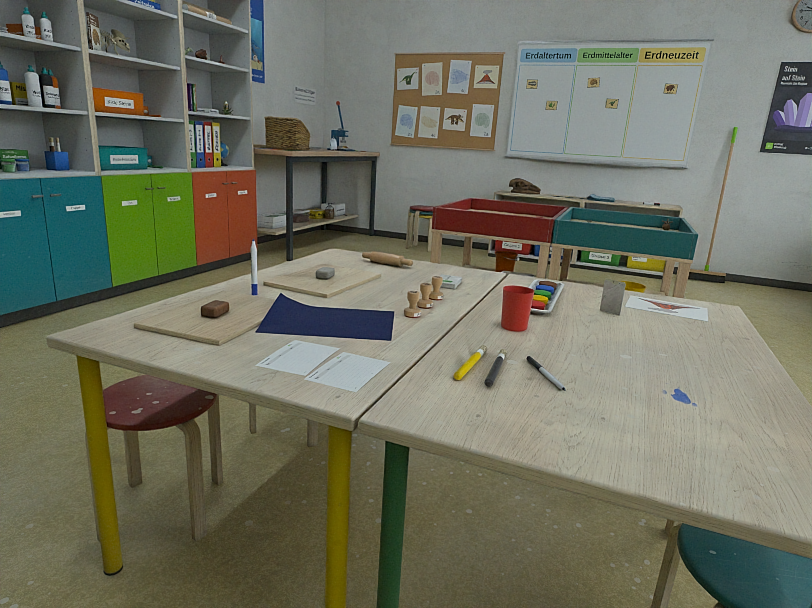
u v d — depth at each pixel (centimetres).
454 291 157.2
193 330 111.1
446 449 77.1
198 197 373.1
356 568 131.2
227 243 408.7
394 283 162.2
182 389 141.5
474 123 521.1
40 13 286.8
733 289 442.2
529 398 92.2
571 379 101.0
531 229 295.3
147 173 332.7
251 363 99.7
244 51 402.0
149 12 322.2
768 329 340.6
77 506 146.7
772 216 447.3
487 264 481.7
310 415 85.4
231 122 421.9
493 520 150.9
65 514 143.5
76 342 104.5
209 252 392.1
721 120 444.6
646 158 470.7
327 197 605.2
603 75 467.7
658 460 75.7
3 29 253.9
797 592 86.2
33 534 135.9
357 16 541.1
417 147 550.5
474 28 501.1
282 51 499.3
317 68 557.0
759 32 420.9
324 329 119.5
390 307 138.4
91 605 116.8
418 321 128.8
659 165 467.8
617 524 152.3
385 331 120.5
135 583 123.1
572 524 151.2
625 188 485.0
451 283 159.1
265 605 119.3
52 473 159.9
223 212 399.0
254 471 166.5
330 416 83.8
